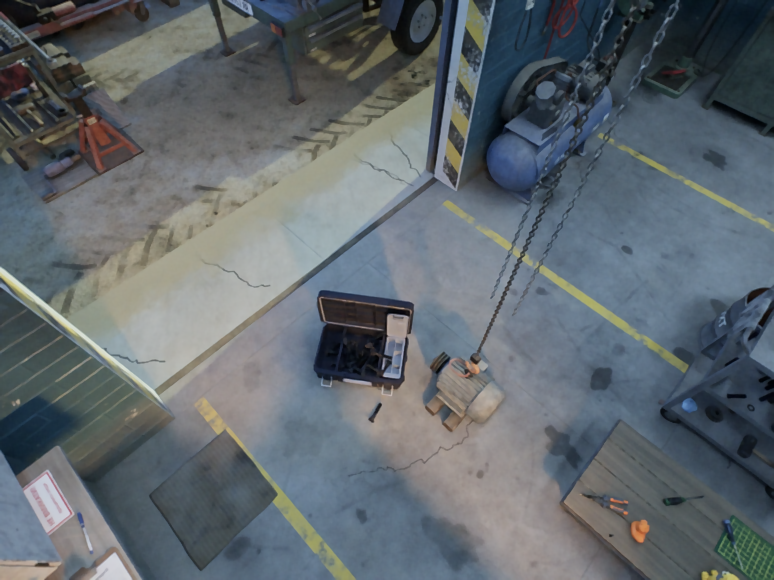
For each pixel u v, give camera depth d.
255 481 2.457
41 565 1.205
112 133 3.633
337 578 2.231
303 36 3.772
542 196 3.622
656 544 2.154
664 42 4.733
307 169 3.745
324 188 3.634
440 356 2.601
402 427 2.629
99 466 2.379
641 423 2.662
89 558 1.421
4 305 1.462
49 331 1.646
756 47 3.726
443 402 2.651
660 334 2.977
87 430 2.134
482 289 3.144
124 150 3.820
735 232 3.453
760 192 3.684
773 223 3.508
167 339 2.906
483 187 3.665
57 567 1.407
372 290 3.126
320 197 3.581
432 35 4.617
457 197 3.603
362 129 4.022
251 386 2.747
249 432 2.601
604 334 2.971
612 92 4.368
